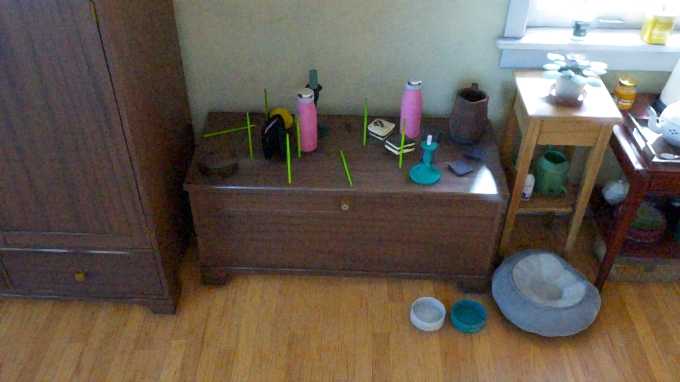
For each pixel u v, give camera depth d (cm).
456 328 220.3
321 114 237.6
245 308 227.5
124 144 179.3
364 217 212.2
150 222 198.0
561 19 223.1
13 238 204.9
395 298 231.5
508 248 251.7
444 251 220.7
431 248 220.1
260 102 240.8
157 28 197.6
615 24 223.5
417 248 220.3
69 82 167.9
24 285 219.2
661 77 227.5
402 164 214.1
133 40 176.6
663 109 215.1
